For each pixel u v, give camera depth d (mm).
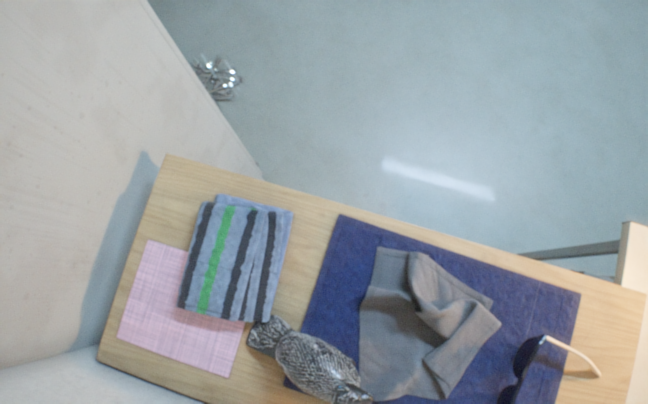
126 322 529
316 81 1554
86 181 476
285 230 548
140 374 519
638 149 1513
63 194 439
